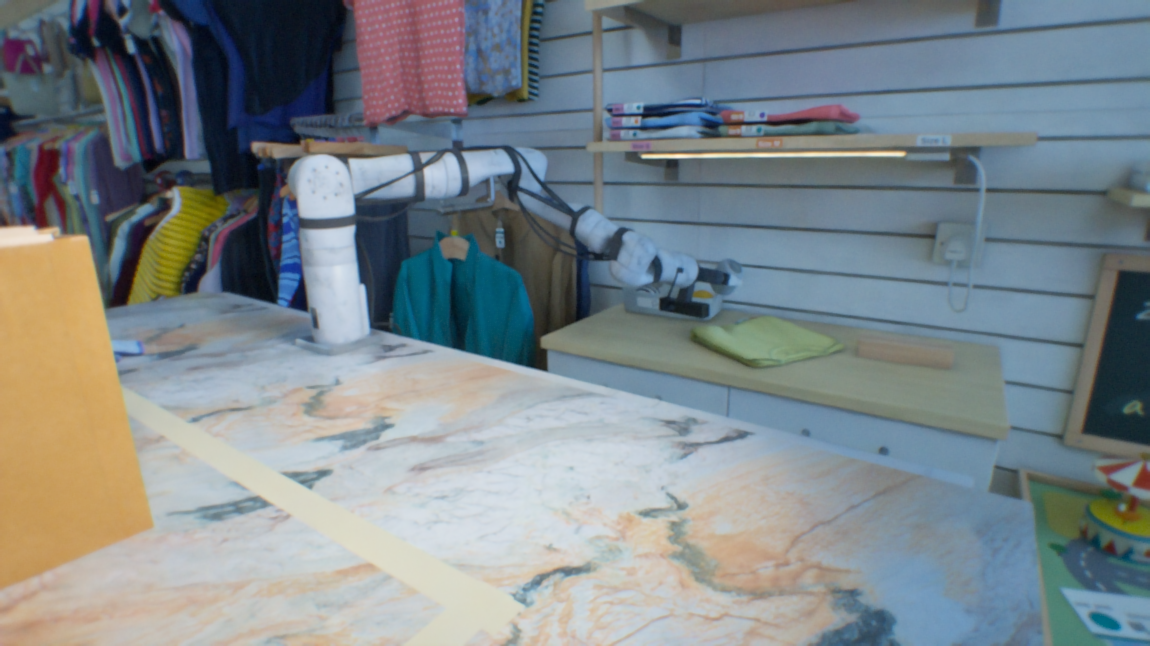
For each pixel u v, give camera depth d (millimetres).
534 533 536
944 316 1261
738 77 1386
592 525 546
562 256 1629
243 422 772
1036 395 1199
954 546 504
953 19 1133
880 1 1193
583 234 1176
